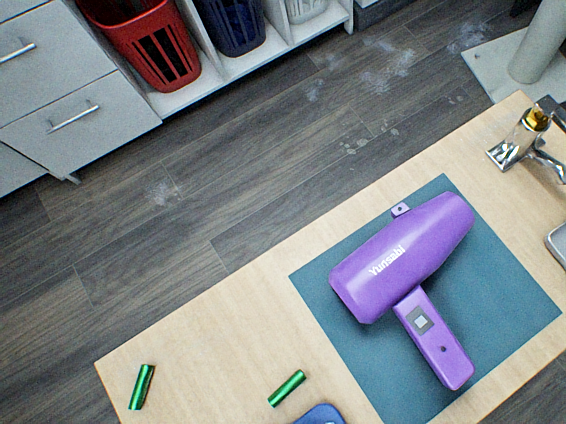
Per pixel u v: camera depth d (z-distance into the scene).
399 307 0.440
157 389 0.465
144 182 1.511
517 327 0.488
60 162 1.356
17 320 1.343
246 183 1.512
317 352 0.479
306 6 1.588
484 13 1.790
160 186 1.506
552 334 0.488
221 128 1.589
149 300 1.367
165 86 1.471
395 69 1.687
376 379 0.468
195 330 0.487
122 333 1.331
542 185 0.553
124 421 0.454
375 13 1.709
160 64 1.488
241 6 1.529
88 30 1.087
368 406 0.460
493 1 1.813
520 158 0.560
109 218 1.463
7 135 1.169
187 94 1.512
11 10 0.932
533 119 0.490
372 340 0.482
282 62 1.695
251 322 0.490
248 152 1.555
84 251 1.422
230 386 0.466
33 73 1.073
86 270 1.400
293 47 1.602
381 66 1.692
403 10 1.792
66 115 1.230
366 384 0.466
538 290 0.503
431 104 1.632
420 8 1.797
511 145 0.542
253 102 1.630
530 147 0.532
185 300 1.368
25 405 1.258
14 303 1.361
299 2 1.516
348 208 0.540
